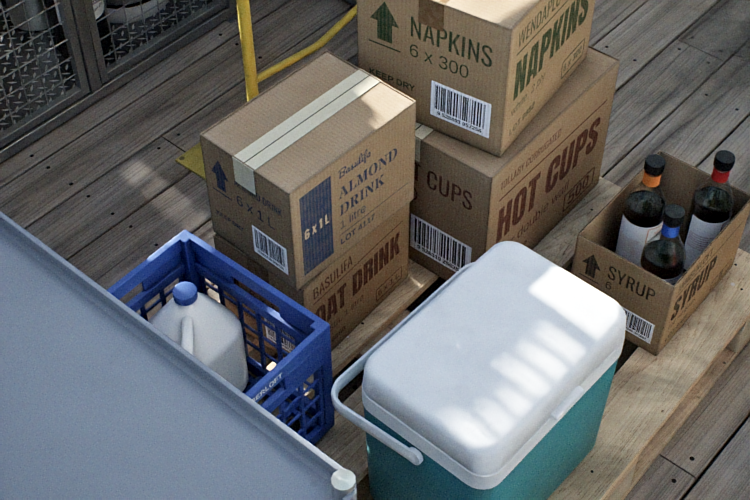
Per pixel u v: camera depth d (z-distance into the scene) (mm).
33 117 2807
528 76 2055
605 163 2775
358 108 1998
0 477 1217
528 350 1789
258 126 1969
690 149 2804
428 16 1988
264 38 3107
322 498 1197
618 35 3101
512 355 1782
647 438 2087
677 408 2279
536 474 1870
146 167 2779
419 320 1830
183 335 1953
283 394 1891
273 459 1229
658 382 2169
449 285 1881
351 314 2219
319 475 1215
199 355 1984
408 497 1902
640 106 2910
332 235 2019
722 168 2132
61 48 2978
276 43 3092
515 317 1832
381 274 2245
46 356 1322
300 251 1966
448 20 1969
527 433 1723
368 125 1969
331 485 1177
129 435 1250
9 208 2693
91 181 2752
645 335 2192
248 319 2215
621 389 2159
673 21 3140
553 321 1826
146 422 1261
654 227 2198
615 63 2277
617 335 1830
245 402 1255
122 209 2686
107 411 1271
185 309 1974
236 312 2230
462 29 1964
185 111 2913
